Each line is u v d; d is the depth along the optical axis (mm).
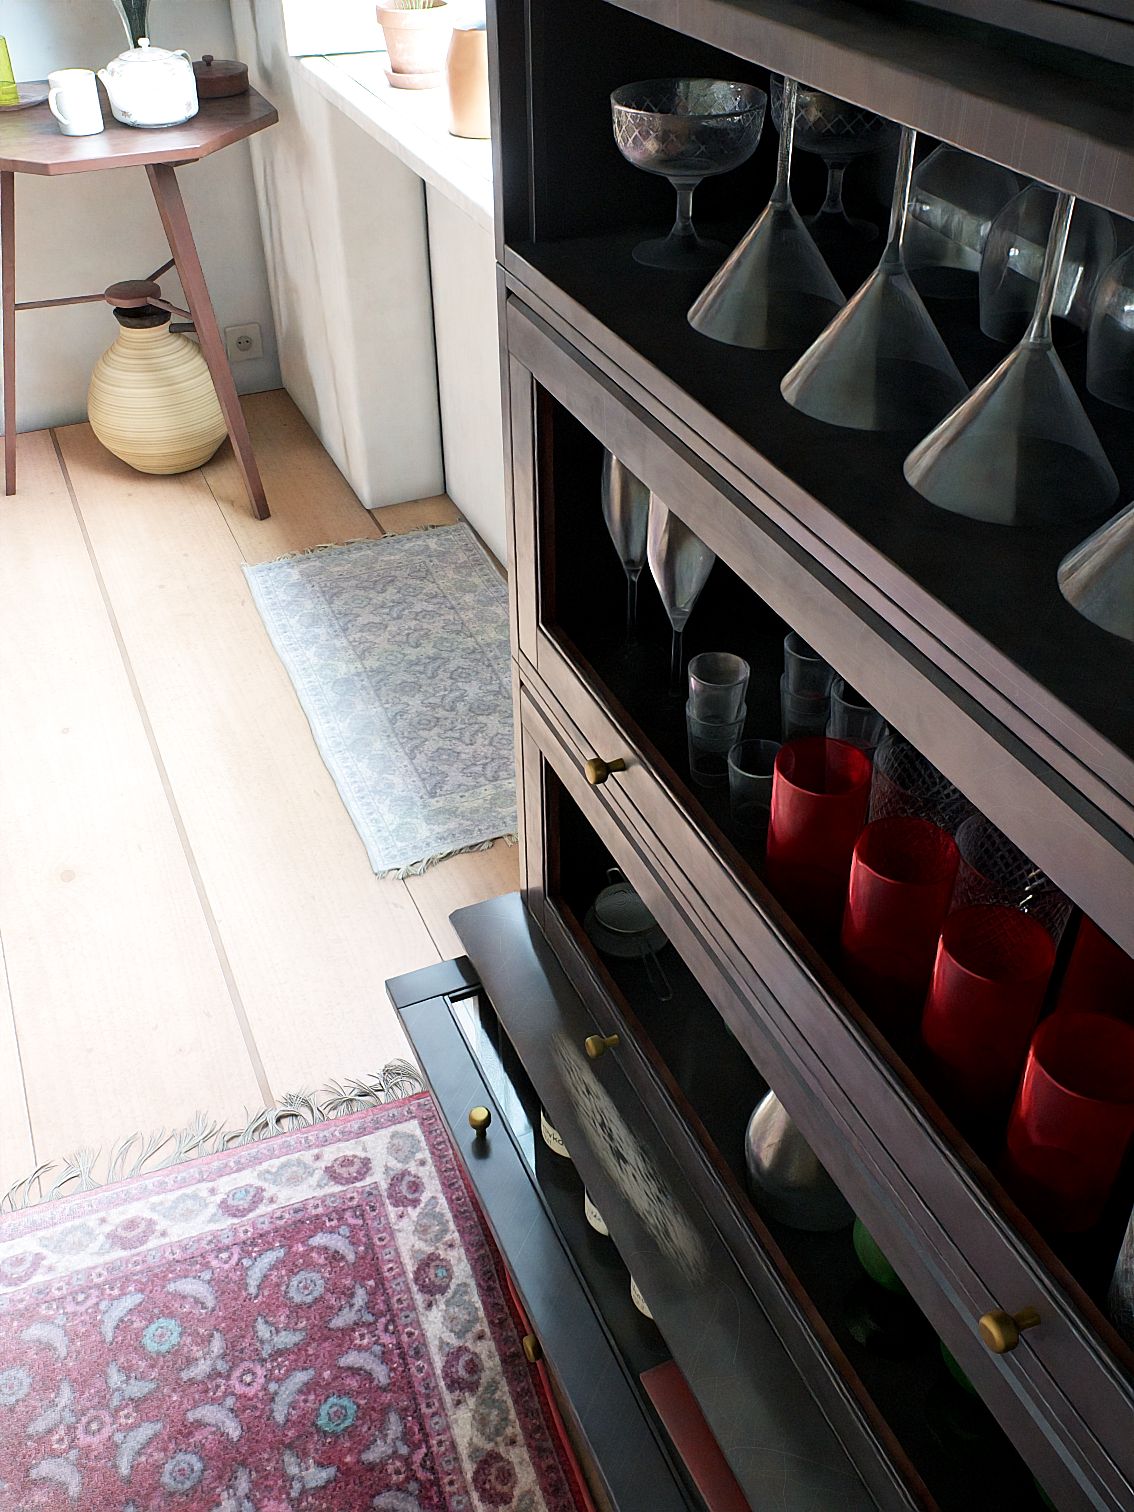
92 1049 1826
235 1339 1502
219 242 3255
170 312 2973
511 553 1140
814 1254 1070
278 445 3231
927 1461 947
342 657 2528
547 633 1113
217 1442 1414
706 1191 1087
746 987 911
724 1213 1061
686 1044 1233
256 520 2949
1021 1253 680
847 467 705
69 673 2507
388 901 2039
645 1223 1095
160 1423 1429
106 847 2137
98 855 2123
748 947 891
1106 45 445
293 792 2238
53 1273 1565
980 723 600
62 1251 1587
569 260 952
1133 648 575
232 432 2856
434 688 2450
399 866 2091
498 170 956
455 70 1936
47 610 2675
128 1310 1529
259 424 3321
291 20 2349
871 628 661
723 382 790
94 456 3194
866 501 677
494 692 2439
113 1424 1429
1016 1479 937
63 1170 1676
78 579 2765
